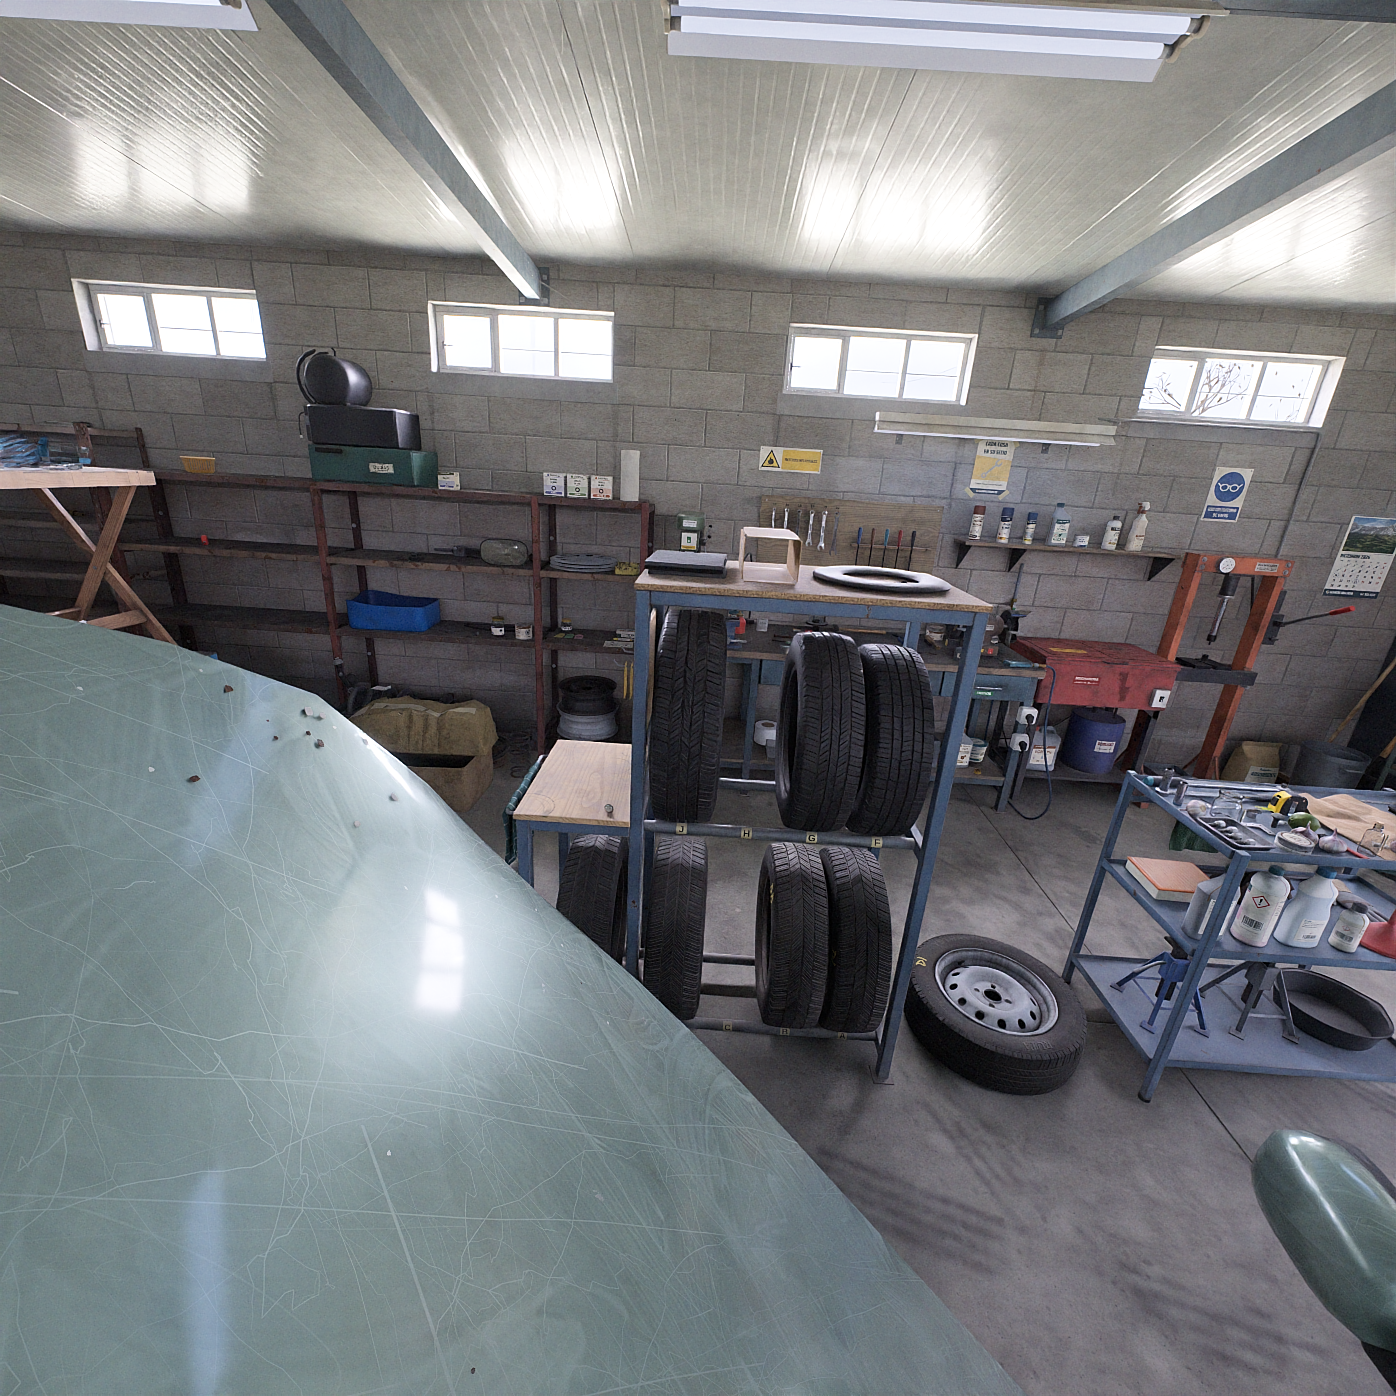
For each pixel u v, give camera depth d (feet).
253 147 8.176
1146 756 14.110
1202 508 12.342
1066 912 9.460
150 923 0.561
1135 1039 6.717
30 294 11.738
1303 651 13.214
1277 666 13.336
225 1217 0.478
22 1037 0.447
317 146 8.057
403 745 11.081
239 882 0.653
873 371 12.069
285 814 0.753
